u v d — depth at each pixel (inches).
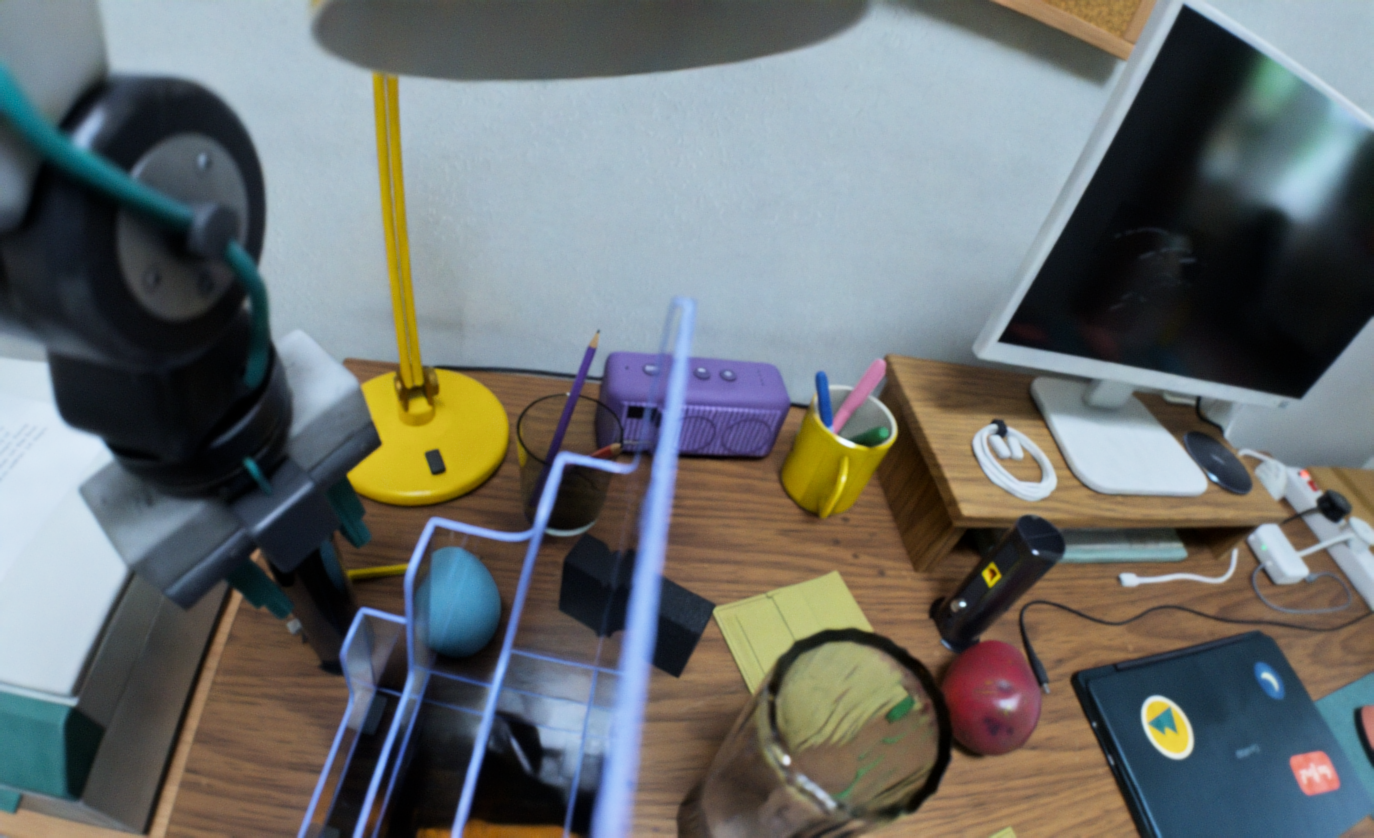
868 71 18.89
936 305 25.80
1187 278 17.46
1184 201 15.48
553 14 7.61
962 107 19.95
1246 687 19.29
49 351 5.65
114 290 4.45
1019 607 21.21
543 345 24.95
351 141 18.30
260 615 14.63
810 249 23.34
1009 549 16.97
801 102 19.44
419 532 18.00
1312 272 17.82
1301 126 13.95
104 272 4.29
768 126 19.91
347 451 9.88
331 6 4.96
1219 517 21.82
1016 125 20.52
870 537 22.23
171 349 5.34
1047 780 16.24
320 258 20.93
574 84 18.24
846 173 21.34
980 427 22.13
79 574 12.35
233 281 6.14
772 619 18.41
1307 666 21.70
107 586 12.44
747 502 22.16
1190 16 11.89
